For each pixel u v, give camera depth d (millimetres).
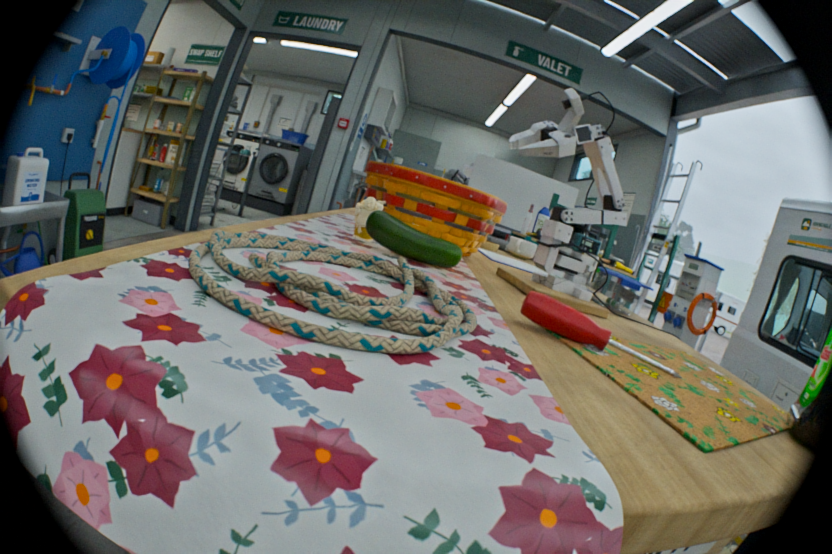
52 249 1507
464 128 6853
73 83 1341
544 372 275
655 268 3001
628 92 3211
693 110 2878
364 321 261
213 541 92
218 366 145
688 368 418
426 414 167
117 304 156
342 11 3109
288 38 3225
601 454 171
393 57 3906
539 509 121
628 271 2648
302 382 160
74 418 96
